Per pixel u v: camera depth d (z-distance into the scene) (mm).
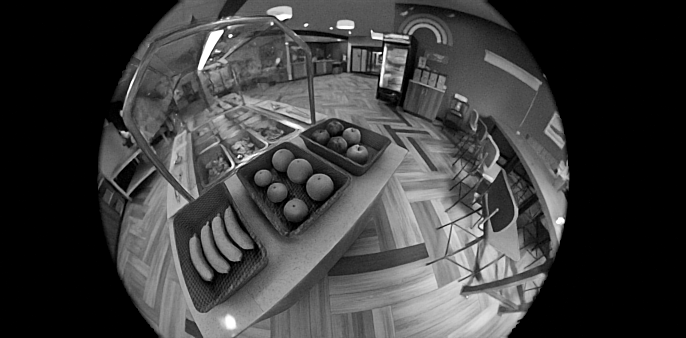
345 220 359
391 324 644
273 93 4779
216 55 583
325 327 660
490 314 431
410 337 542
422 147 2120
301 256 294
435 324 567
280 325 645
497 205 442
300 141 613
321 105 3368
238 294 215
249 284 236
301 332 623
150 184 1510
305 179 403
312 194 355
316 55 8902
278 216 360
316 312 739
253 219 353
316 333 624
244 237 282
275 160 422
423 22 1705
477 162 1921
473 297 620
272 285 242
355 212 375
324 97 3919
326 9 2550
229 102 1339
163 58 1132
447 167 1787
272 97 4308
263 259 224
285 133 722
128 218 898
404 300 762
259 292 227
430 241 1077
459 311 580
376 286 866
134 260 550
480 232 1044
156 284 531
